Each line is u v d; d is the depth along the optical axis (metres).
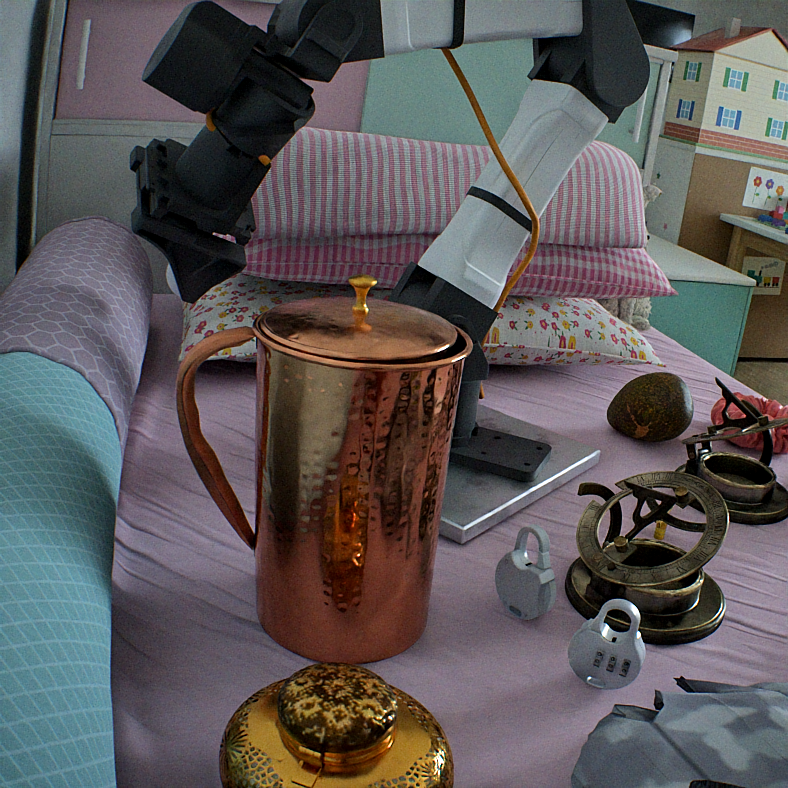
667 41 4.643
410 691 0.484
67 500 0.395
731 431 0.930
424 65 1.207
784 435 0.934
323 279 0.890
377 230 0.857
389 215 0.854
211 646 0.483
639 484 0.632
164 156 0.603
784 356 3.465
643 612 0.586
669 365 1.193
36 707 0.251
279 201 0.810
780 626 0.611
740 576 0.679
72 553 0.363
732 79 2.924
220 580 0.546
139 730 0.401
